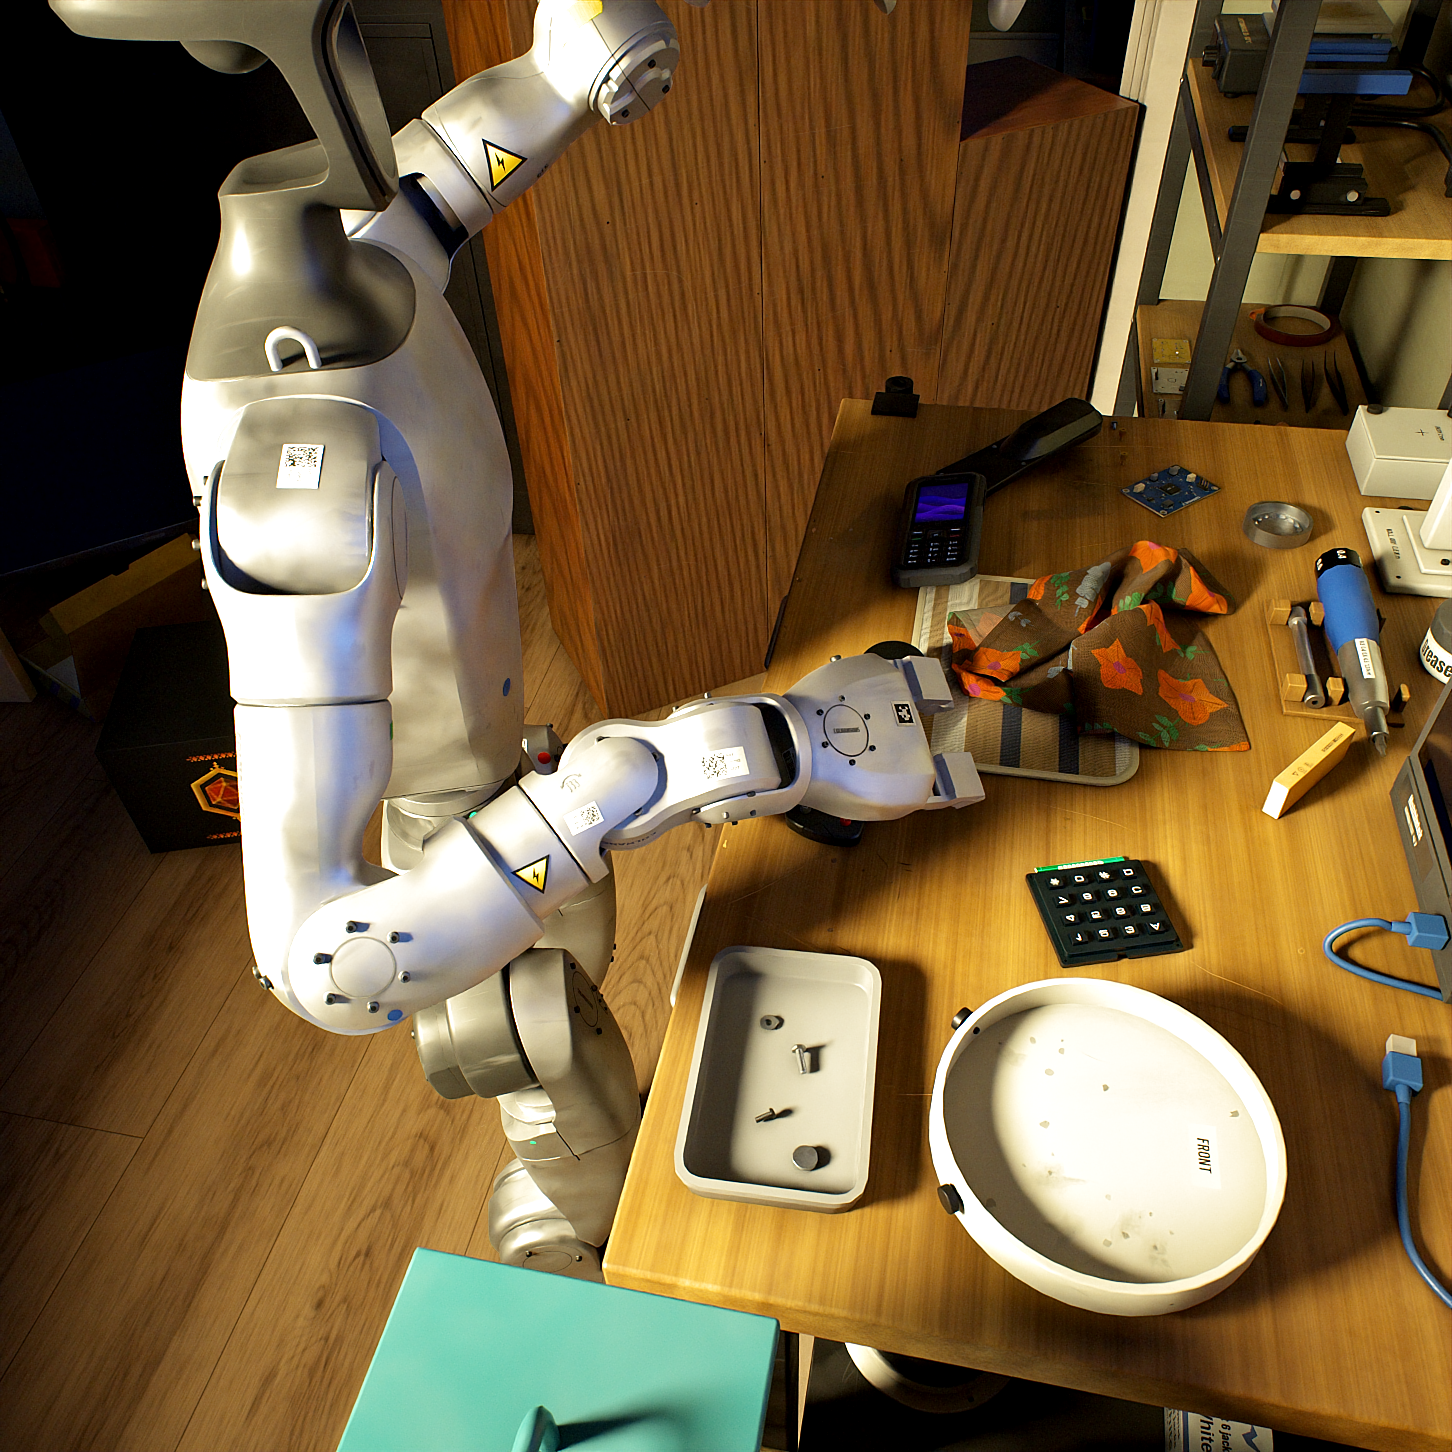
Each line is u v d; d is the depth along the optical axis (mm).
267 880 513
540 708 2063
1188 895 673
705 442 1753
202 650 1860
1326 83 959
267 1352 1319
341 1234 1411
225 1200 1447
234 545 492
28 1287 1381
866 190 1612
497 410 2238
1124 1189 525
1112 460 1002
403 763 703
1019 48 4449
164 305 2197
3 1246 1417
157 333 2235
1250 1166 530
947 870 692
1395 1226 536
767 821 725
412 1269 422
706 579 1917
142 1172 1477
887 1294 523
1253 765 743
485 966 533
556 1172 915
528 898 537
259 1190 1454
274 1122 1519
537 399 1742
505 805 545
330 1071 1568
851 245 1654
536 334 1626
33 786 1972
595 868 548
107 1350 1328
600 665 1939
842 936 661
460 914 523
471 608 629
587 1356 399
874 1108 586
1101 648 773
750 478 1829
